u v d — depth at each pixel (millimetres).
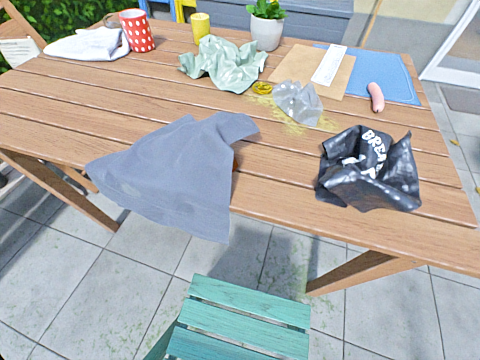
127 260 996
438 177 397
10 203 1161
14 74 584
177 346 465
